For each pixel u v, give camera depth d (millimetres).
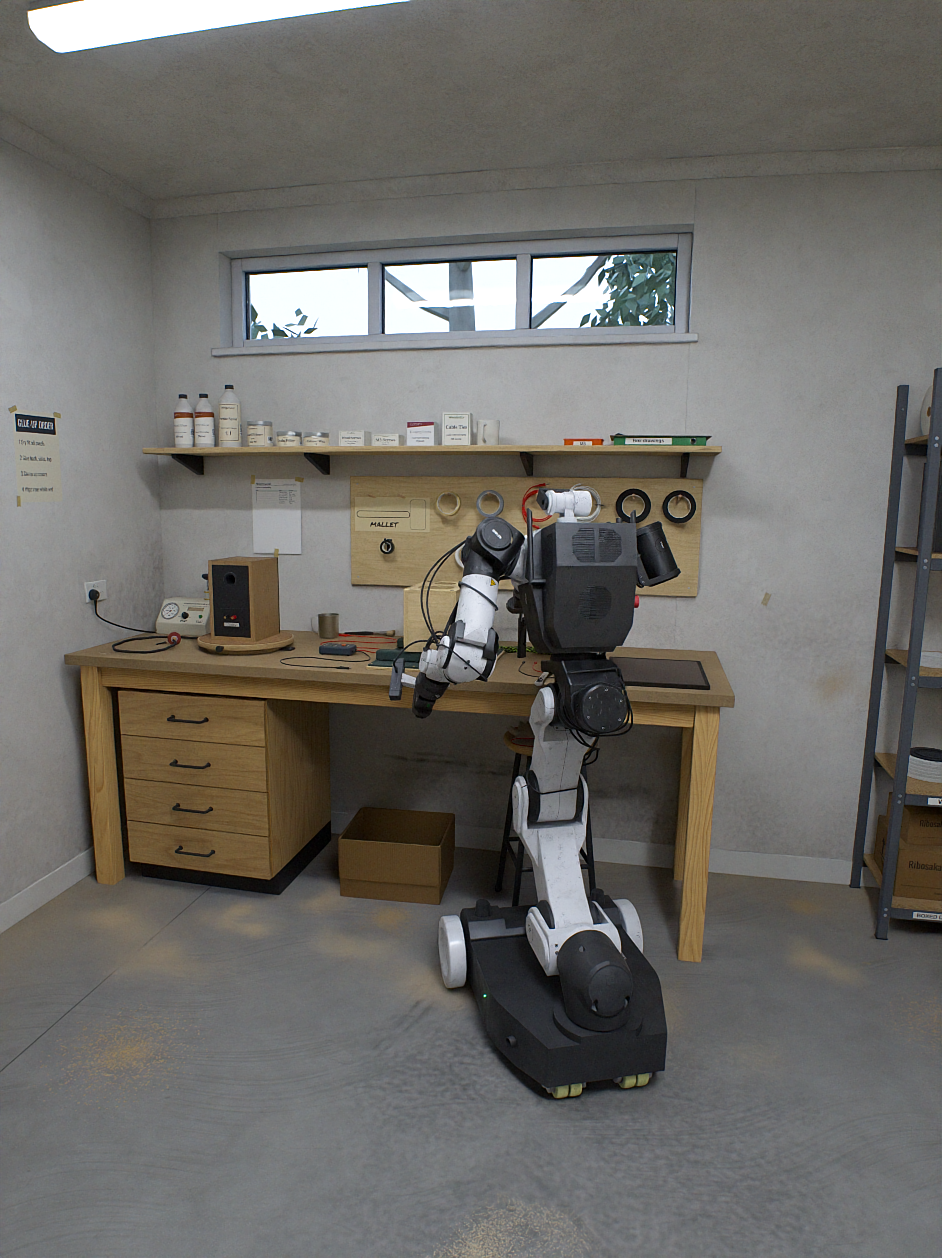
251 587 2765
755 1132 1778
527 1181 1646
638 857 3127
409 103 2312
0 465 2487
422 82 2189
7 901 2580
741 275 2723
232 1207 1567
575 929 2004
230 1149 1716
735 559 2881
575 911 2094
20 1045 2026
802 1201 1589
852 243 2631
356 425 3106
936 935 2608
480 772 3226
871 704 2828
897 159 2545
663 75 2126
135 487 3173
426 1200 1596
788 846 3005
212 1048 2044
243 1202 1580
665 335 2786
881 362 2671
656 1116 1830
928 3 1746
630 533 1875
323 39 1972
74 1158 1673
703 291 2758
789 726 2933
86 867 2965
